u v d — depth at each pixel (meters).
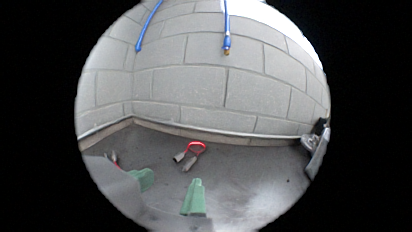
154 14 0.265
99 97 0.206
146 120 0.483
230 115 0.391
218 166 0.270
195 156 0.295
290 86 0.292
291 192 0.078
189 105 0.415
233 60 0.325
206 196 0.154
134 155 0.240
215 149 0.371
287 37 0.188
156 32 0.323
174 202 0.123
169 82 0.398
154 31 0.321
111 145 0.227
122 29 0.151
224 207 0.117
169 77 0.391
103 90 0.226
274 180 0.165
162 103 0.436
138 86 0.434
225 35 0.254
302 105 0.289
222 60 0.334
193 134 0.446
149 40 0.344
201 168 0.257
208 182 0.201
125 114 0.426
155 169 0.215
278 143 0.380
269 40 0.246
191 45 0.333
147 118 0.440
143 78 0.415
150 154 0.276
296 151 0.281
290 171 0.170
